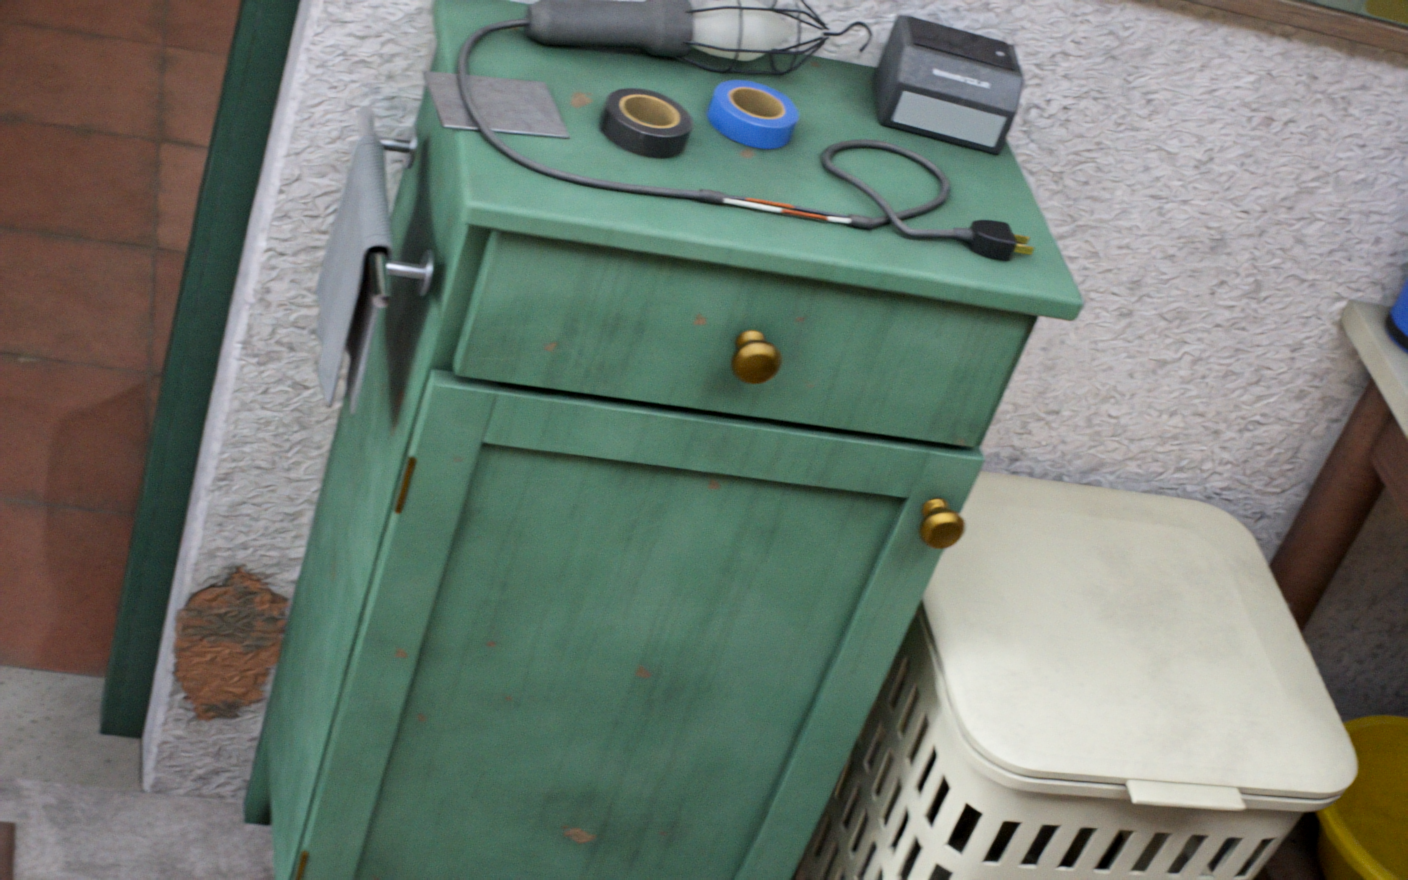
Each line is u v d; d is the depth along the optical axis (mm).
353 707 1842
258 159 1930
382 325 1866
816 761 1962
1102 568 2053
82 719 2309
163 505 2136
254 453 2028
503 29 1753
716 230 1619
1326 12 1889
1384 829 2398
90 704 2328
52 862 2160
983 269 1684
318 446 2034
